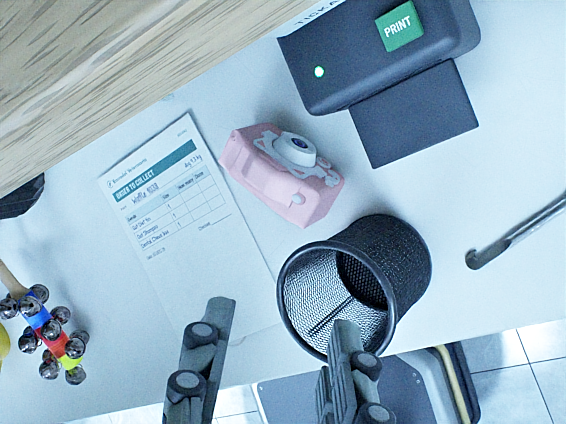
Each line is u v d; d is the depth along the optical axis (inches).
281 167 18.56
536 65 16.58
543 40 16.34
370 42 15.85
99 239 26.96
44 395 32.17
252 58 20.84
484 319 19.16
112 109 3.49
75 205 27.17
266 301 23.04
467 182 18.32
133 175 24.73
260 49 20.60
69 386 30.88
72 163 26.56
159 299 26.08
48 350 28.18
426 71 16.67
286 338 23.24
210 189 23.09
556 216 17.07
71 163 26.59
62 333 27.58
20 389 33.15
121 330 27.81
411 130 17.29
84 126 3.61
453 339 19.87
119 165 24.91
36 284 27.98
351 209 20.47
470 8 16.49
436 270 19.53
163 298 25.82
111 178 25.35
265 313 23.18
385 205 19.82
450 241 19.06
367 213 20.21
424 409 50.33
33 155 3.79
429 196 19.02
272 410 58.61
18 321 31.61
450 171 18.49
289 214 19.07
